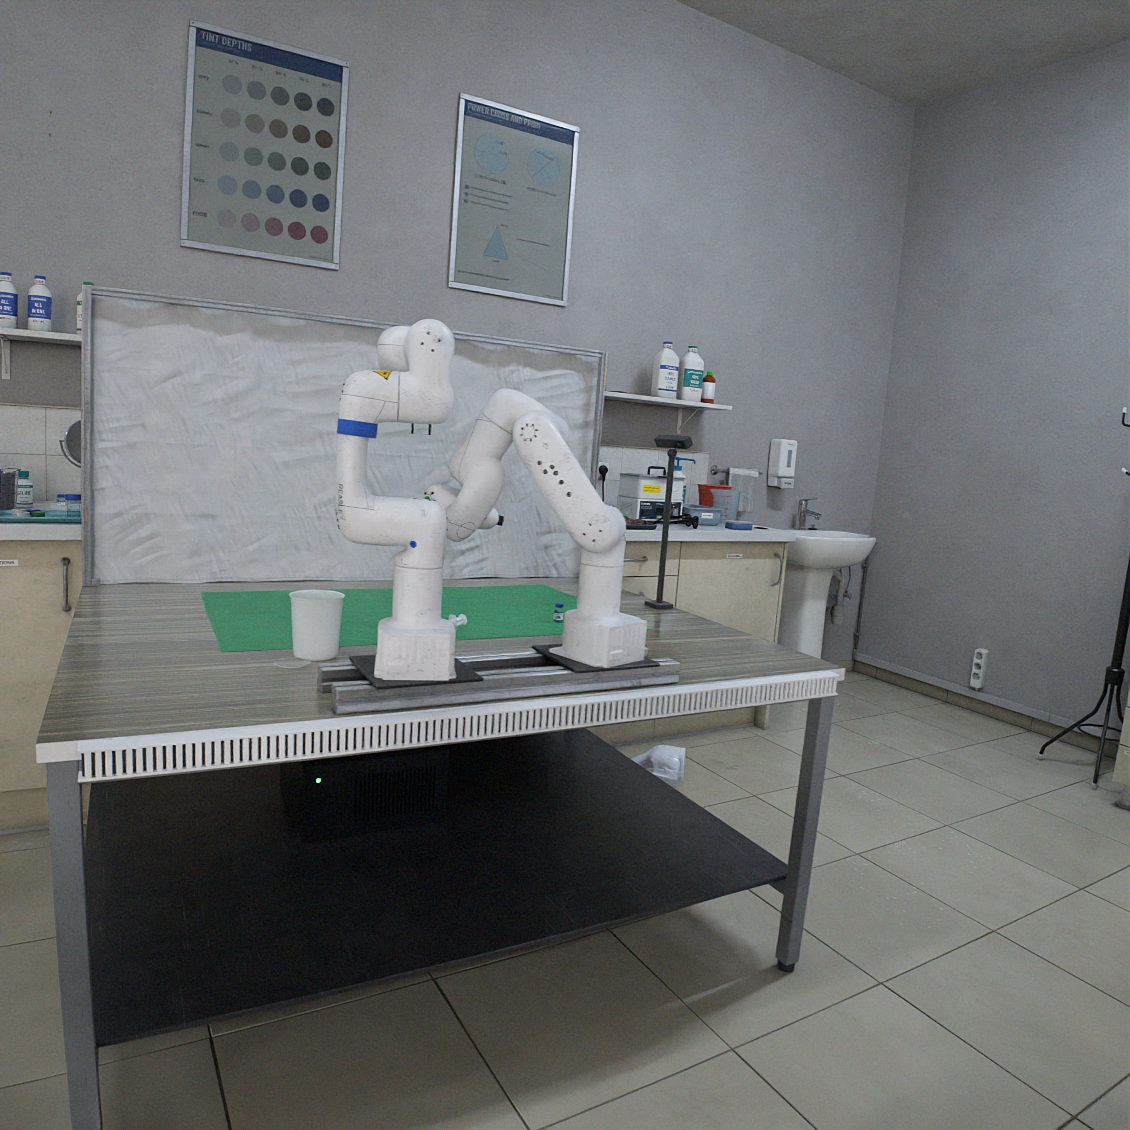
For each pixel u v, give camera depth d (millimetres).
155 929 1447
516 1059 1509
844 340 4209
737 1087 1473
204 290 2652
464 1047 1530
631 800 2174
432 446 2406
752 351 3899
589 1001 1692
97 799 1926
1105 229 3410
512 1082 1451
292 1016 1575
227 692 1288
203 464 2108
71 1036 1103
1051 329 3635
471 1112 1374
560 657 1482
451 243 3046
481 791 2162
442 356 1253
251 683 1343
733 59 3579
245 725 1152
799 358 4064
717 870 1830
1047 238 3636
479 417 1487
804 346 4069
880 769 3140
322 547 2297
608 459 3561
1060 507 3618
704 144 3572
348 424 1235
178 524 2095
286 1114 1332
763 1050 1575
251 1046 1481
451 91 2962
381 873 1713
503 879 1729
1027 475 3752
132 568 2074
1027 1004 1750
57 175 2384
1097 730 3455
